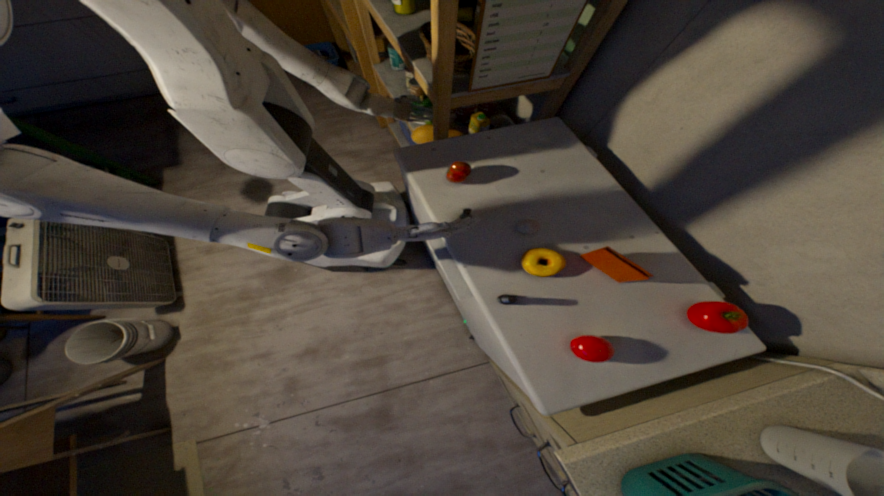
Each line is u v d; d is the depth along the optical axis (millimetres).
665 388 590
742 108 496
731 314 512
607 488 429
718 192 593
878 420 463
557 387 526
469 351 1316
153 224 355
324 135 1819
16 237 974
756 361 608
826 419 464
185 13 307
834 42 379
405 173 726
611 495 426
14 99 1743
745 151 520
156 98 1948
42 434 843
